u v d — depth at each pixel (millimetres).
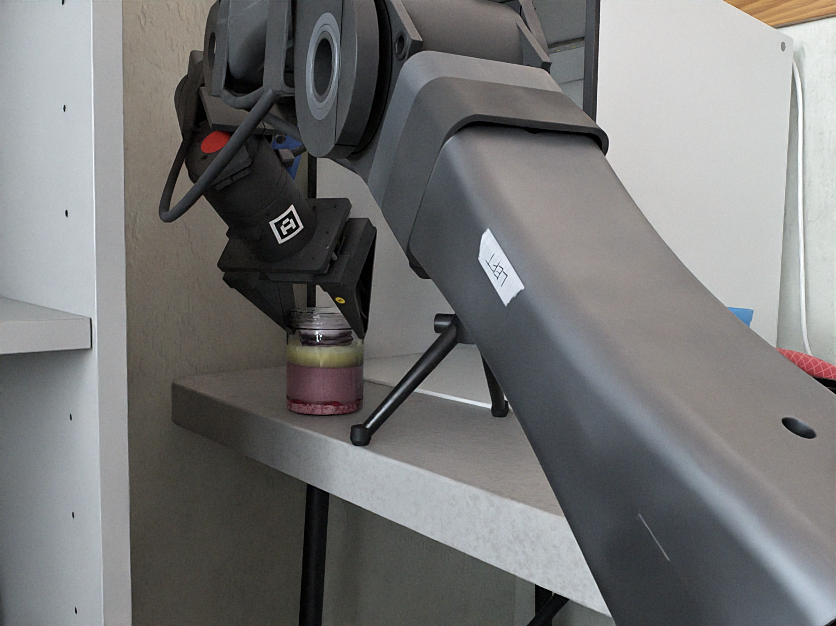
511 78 243
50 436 509
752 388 159
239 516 924
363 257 612
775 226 864
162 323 840
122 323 439
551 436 172
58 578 511
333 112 259
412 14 250
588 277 184
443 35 254
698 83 716
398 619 1115
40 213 504
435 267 220
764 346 179
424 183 223
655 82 663
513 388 185
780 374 168
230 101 387
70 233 457
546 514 418
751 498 128
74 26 436
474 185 203
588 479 161
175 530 869
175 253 844
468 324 204
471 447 556
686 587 136
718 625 130
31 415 544
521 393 182
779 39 835
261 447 657
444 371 882
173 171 499
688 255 727
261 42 387
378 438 577
